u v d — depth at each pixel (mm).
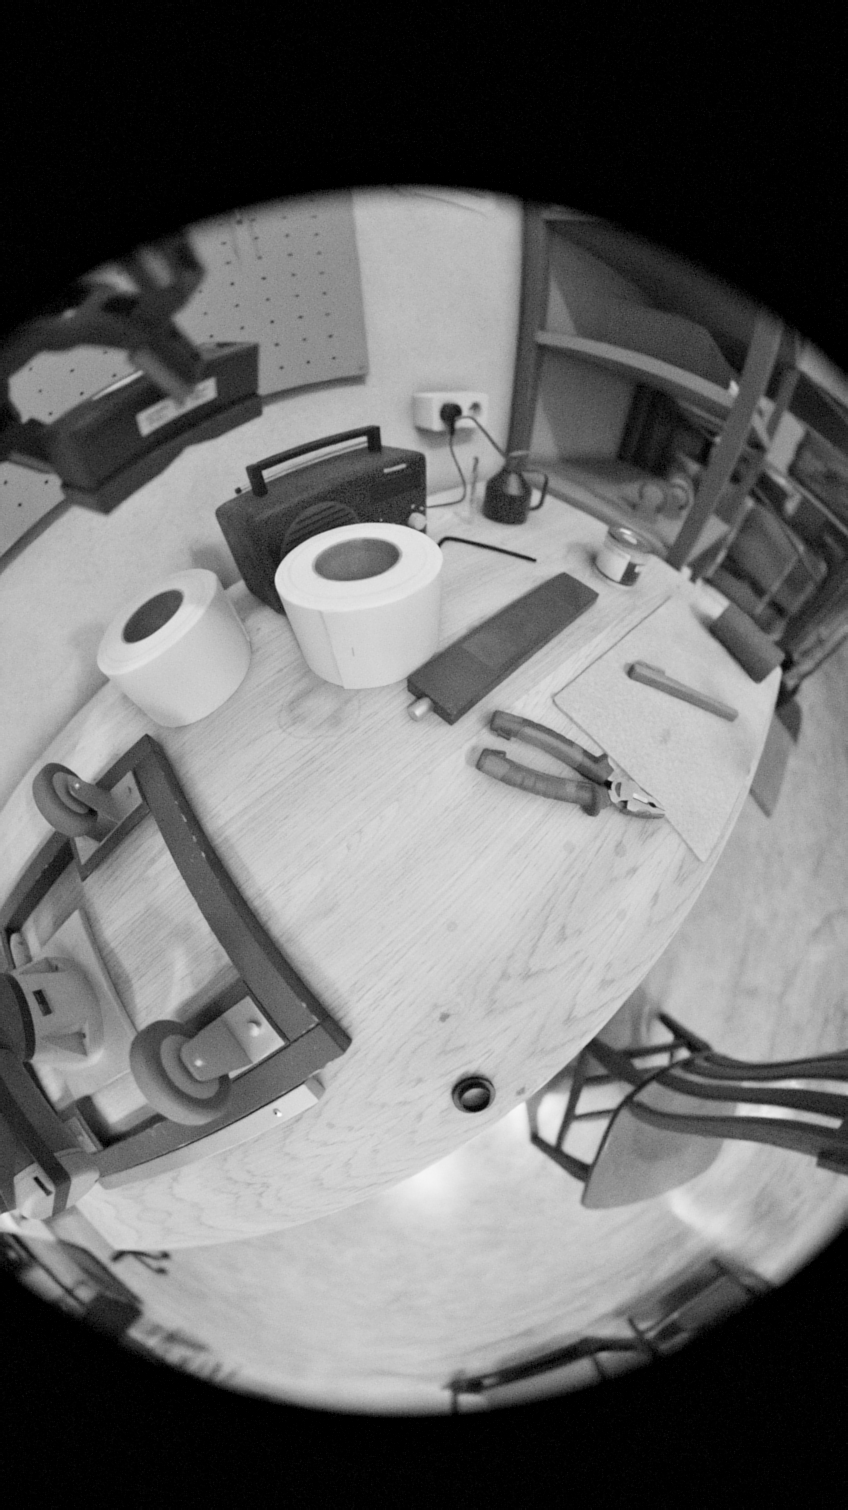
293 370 194
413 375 275
